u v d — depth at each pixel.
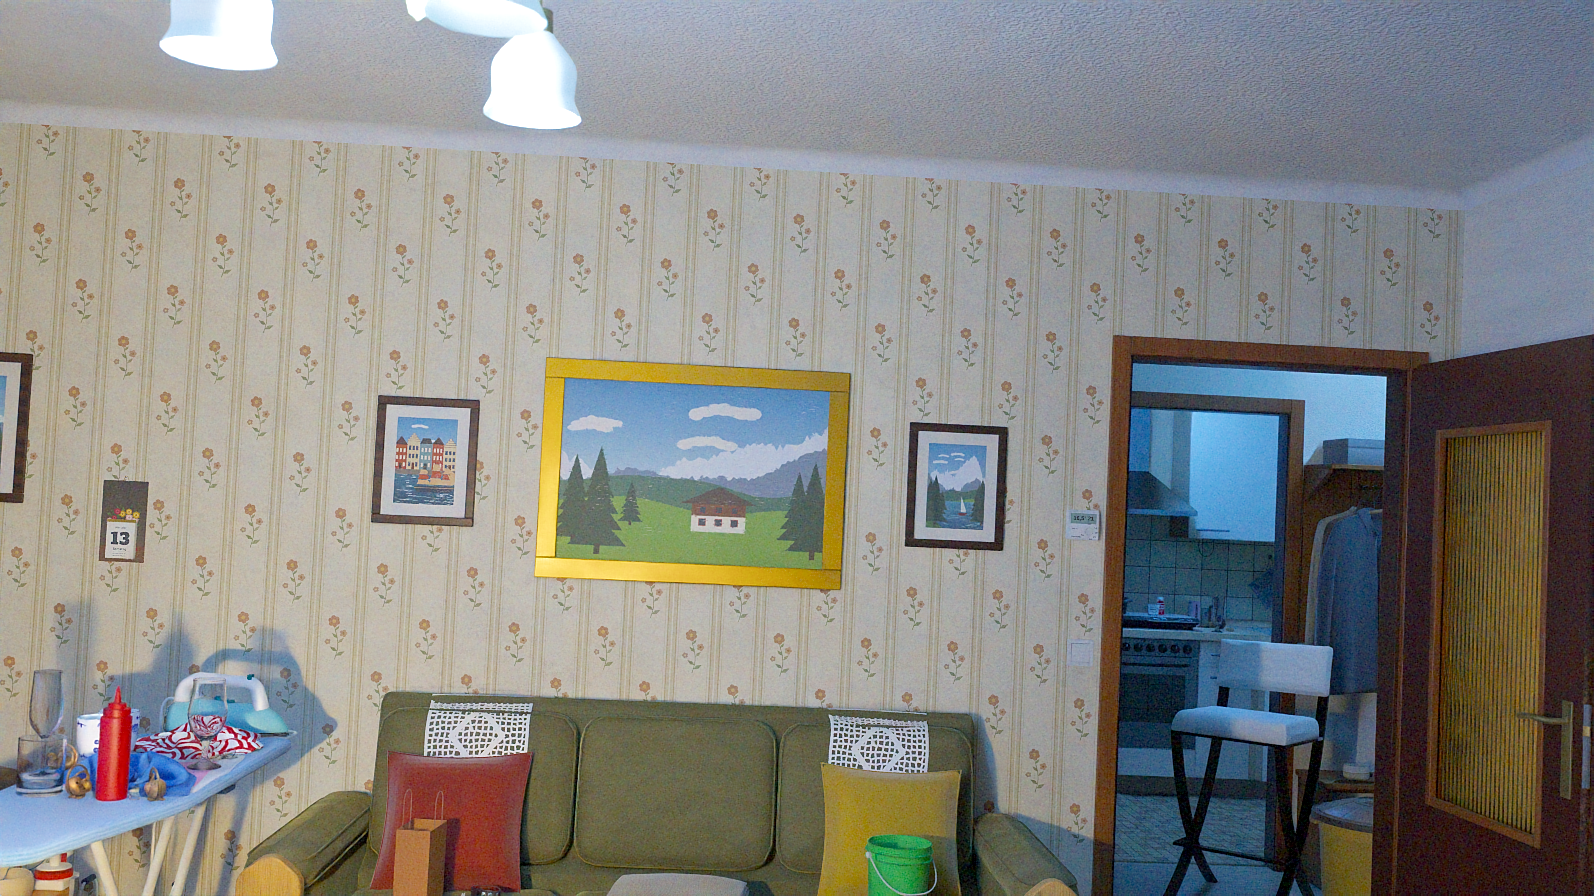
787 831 4.131
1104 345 4.495
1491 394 4.056
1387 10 3.010
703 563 4.384
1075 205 4.506
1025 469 4.466
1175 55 3.364
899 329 4.458
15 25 3.549
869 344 4.451
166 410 4.315
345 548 4.332
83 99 4.225
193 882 4.269
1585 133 3.849
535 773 4.110
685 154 4.431
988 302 4.478
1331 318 4.543
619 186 4.422
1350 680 6.135
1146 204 4.520
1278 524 6.488
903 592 4.429
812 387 4.417
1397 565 4.536
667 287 4.419
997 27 3.228
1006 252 4.487
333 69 3.799
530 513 4.369
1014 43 3.332
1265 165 4.350
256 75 3.889
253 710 3.527
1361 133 3.951
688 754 4.152
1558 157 4.047
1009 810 4.424
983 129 4.091
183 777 2.864
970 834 4.179
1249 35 3.203
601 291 4.407
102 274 4.318
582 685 4.359
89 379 4.304
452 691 4.335
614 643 4.370
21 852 2.332
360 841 4.093
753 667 4.393
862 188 4.467
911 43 3.367
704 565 4.377
